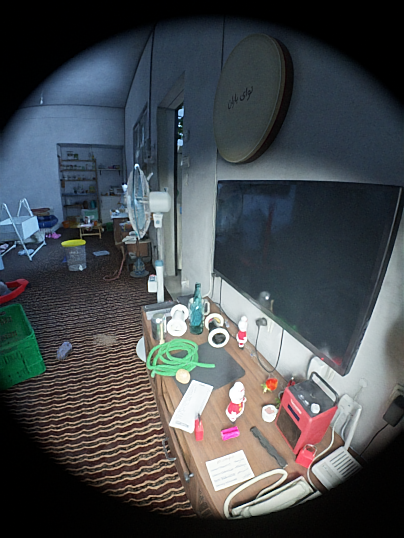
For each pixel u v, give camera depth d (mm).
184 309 1092
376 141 448
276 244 653
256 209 722
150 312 1140
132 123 4188
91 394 1215
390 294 465
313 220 523
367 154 473
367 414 521
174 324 1003
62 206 5771
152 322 932
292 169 697
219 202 952
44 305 2082
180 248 3079
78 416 1068
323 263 510
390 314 467
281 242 633
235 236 860
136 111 3617
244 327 895
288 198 589
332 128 544
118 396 1226
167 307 1227
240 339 909
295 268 594
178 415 636
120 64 3211
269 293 706
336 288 484
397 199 347
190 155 1491
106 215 6312
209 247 1359
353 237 435
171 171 2536
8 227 2963
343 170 538
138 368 1449
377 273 396
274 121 687
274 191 636
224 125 943
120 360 1503
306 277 562
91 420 1060
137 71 3361
